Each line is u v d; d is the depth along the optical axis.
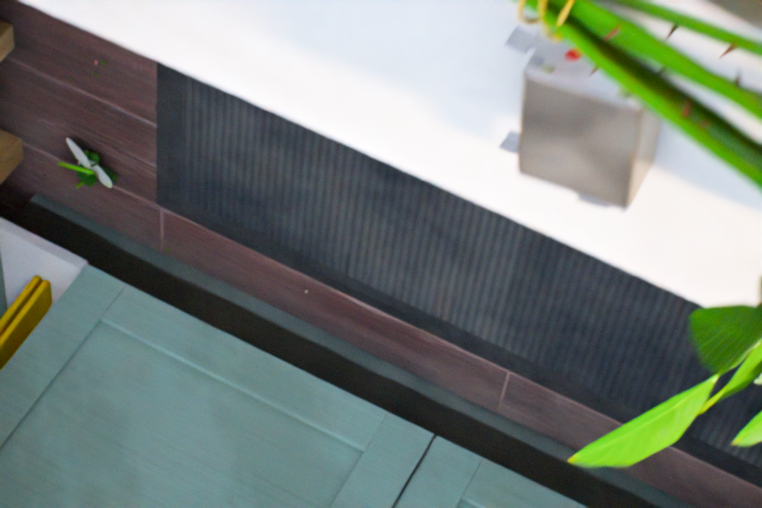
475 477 2.108
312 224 2.150
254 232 2.223
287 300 2.302
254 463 2.095
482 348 2.158
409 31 0.597
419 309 2.165
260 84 0.656
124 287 2.249
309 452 2.115
